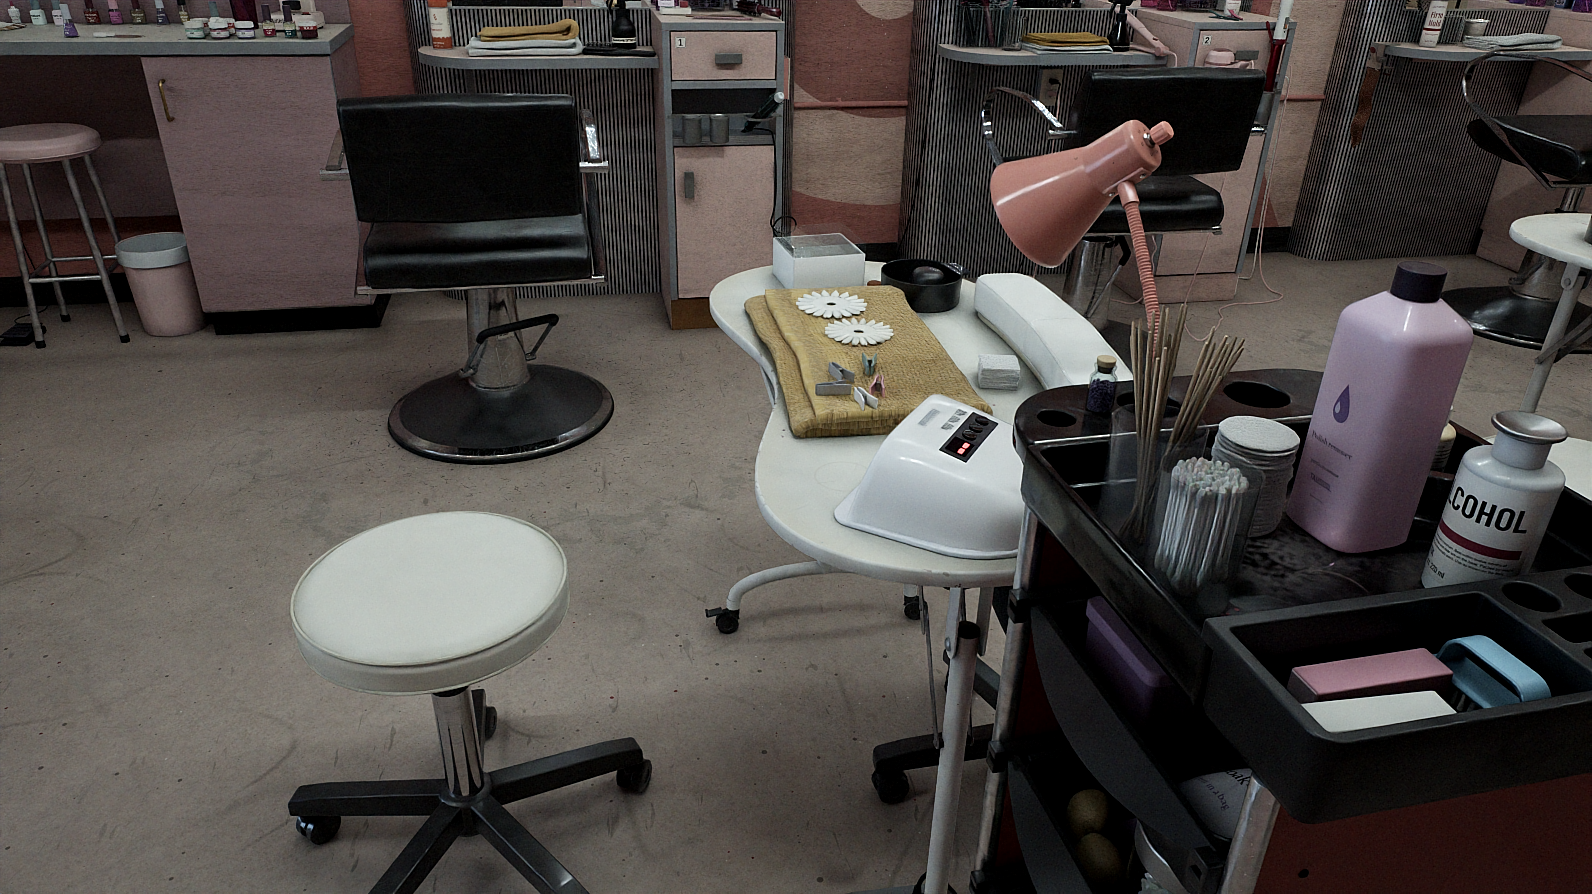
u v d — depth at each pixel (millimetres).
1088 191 1140
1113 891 914
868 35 3628
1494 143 3451
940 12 3448
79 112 3204
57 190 3288
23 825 1607
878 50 3658
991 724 1666
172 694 1867
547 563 1373
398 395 2955
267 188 3083
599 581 2194
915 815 1661
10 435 2699
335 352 3209
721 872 1557
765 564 2262
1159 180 3024
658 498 2494
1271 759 589
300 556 2251
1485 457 704
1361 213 4162
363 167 2229
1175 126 2721
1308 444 802
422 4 3201
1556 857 720
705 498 2498
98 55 3147
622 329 3424
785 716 1851
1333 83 3998
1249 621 633
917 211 3834
